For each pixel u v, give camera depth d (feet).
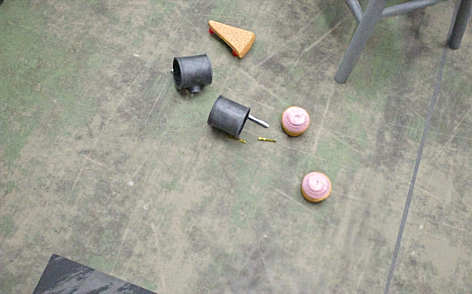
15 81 3.819
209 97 3.885
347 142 3.833
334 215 3.625
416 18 4.281
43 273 3.342
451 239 3.622
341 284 3.457
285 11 4.213
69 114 3.756
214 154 3.724
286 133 3.813
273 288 3.416
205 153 3.722
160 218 3.530
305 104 3.921
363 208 3.658
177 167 3.669
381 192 3.711
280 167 3.725
